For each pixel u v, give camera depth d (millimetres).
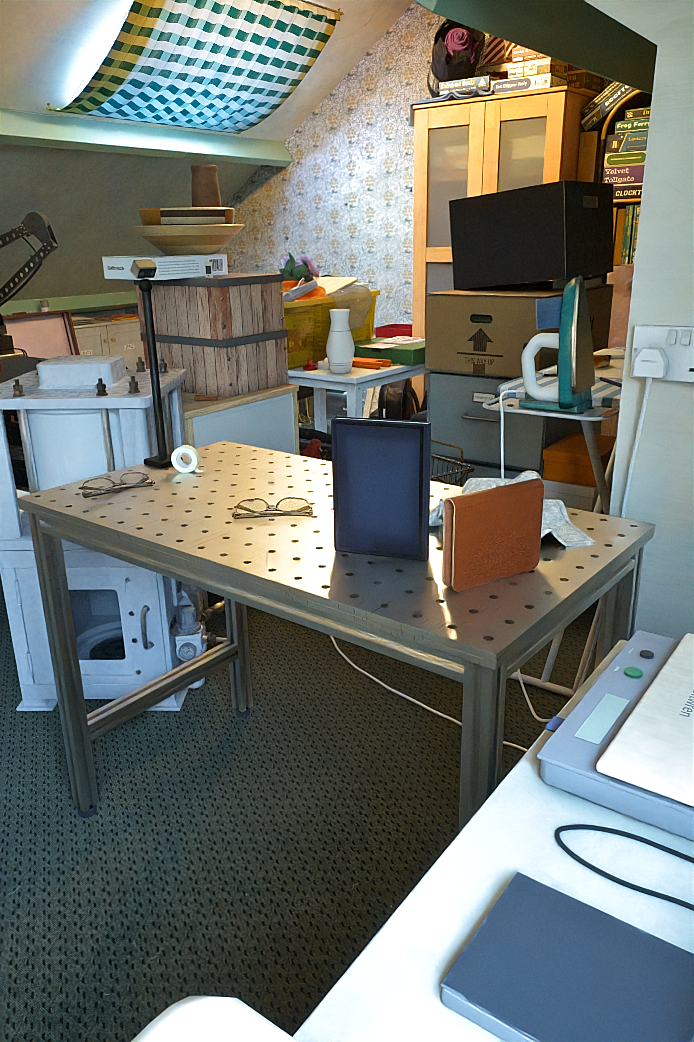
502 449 1775
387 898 1547
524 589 1106
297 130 5210
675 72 1247
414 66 4636
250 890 1573
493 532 1104
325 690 2249
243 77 4221
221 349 2672
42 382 2020
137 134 4348
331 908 1527
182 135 4607
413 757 1956
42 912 1536
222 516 1419
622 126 3802
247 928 1488
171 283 2709
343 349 2889
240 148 4946
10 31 3375
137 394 1928
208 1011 196
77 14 3458
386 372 2981
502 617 1027
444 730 2059
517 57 3818
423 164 4221
